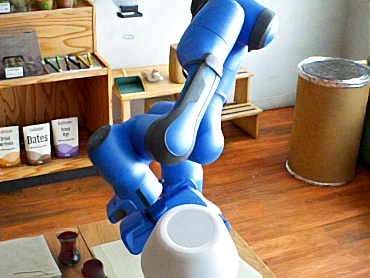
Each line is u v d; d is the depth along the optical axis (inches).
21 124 146.46
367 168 146.76
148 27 150.72
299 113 136.20
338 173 137.66
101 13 144.04
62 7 130.06
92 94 142.45
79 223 122.06
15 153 132.73
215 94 59.52
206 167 144.84
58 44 131.48
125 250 65.09
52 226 120.71
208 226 45.50
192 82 48.11
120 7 133.22
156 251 45.07
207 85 48.84
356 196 135.12
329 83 127.69
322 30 173.69
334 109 130.20
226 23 51.65
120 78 140.94
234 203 130.97
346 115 130.97
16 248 62.09
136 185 48.59
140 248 51.87
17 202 128.01
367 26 167.34
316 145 135.05
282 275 109.56
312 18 170.40
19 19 125.53
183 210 46.57
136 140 48.41
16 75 120.23
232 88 169.26
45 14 127.41
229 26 51.79
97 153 47.25
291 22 168.00
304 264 112.63
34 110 146.34
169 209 51.13
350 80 128.91
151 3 148.28
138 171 48.74
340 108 130.01
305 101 133.37
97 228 68.63
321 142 134.26
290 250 116.44
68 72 124.22
